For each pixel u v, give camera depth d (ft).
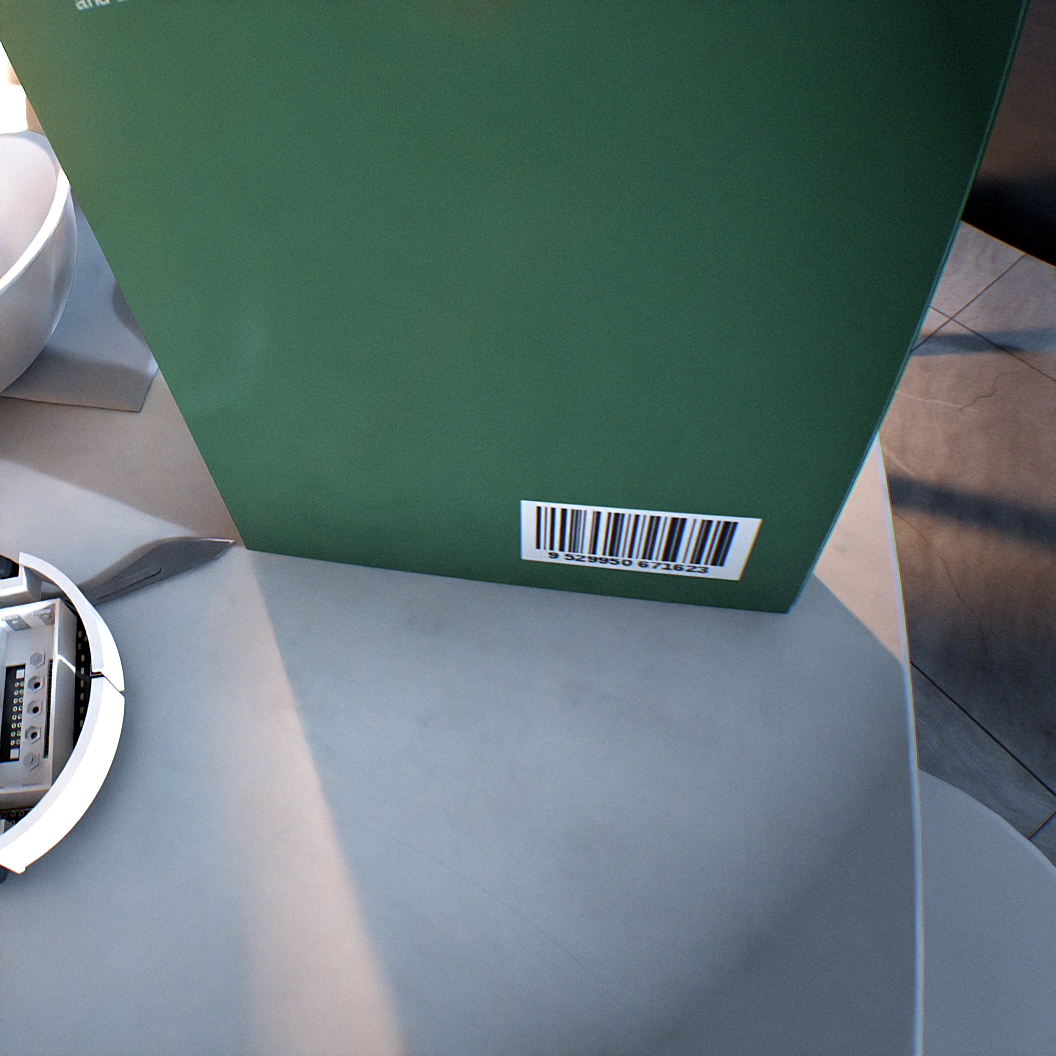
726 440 0.481
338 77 0.409
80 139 0.506
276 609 0.776
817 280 0.378
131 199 0.528
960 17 0.267
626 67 0.345
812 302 0.388
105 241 0.567
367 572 0.767
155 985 0.577
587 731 0.594
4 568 0.830
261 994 0.548
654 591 0.628
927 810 1.088
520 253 0.444
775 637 0.579
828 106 0.317
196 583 0.829
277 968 0.558
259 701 0.717
